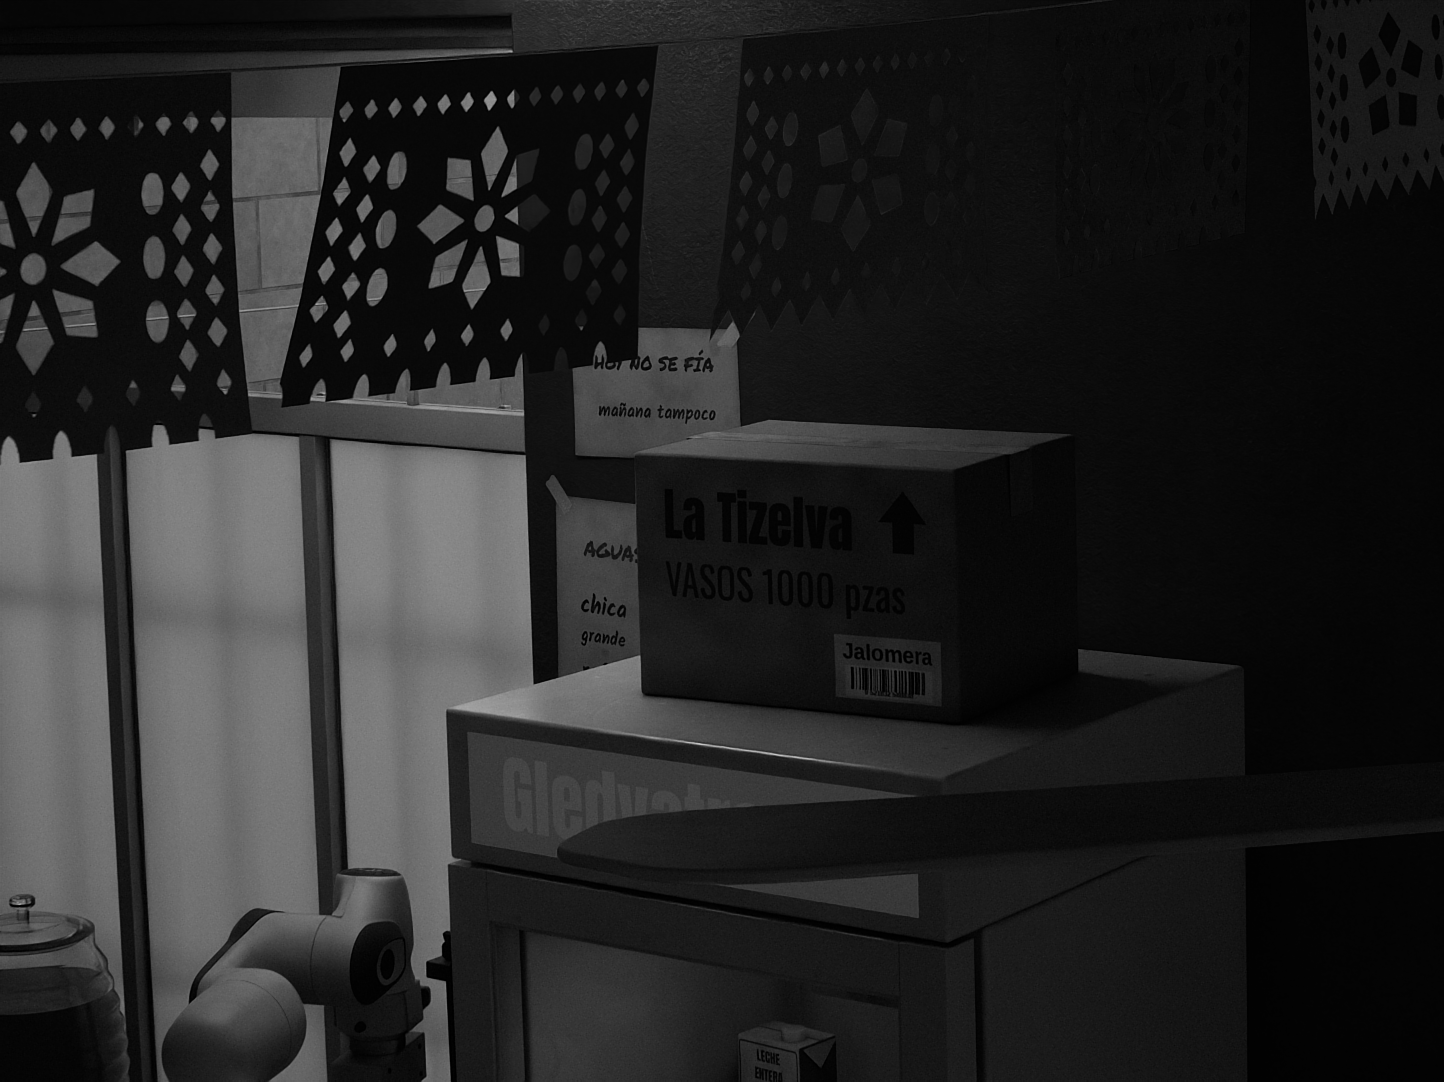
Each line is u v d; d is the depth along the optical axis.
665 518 3.279
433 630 4.180
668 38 3.803
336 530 4.264
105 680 4.537
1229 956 3.359
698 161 3.790
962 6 3.573
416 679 4.203
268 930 3.569
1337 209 3.334
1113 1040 3.175
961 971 2.957
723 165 3.770
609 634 3.911
